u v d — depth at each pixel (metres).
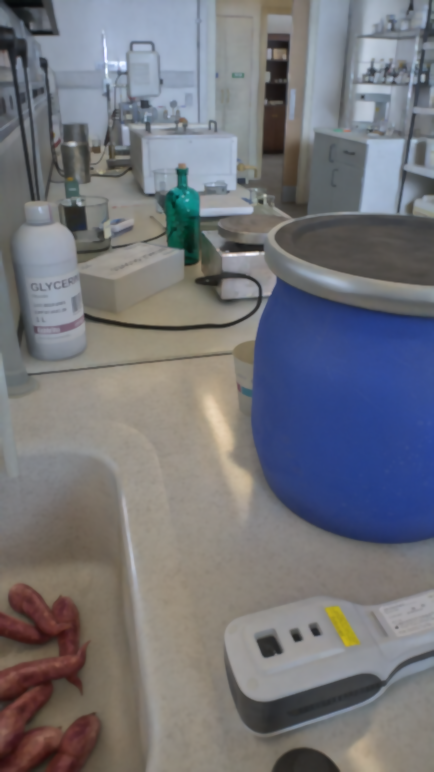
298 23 5.293
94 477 0.646
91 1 4.762
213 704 0.370
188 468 0.598
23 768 0.489
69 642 0.601
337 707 0.351
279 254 0.435
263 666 0.335
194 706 0.368
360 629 0.364
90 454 0.634
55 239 0.739
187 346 0.866
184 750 0.342
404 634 0.368
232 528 0.519
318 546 0.500
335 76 5.576
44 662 0.561
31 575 0.702
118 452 0.621
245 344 0.694
